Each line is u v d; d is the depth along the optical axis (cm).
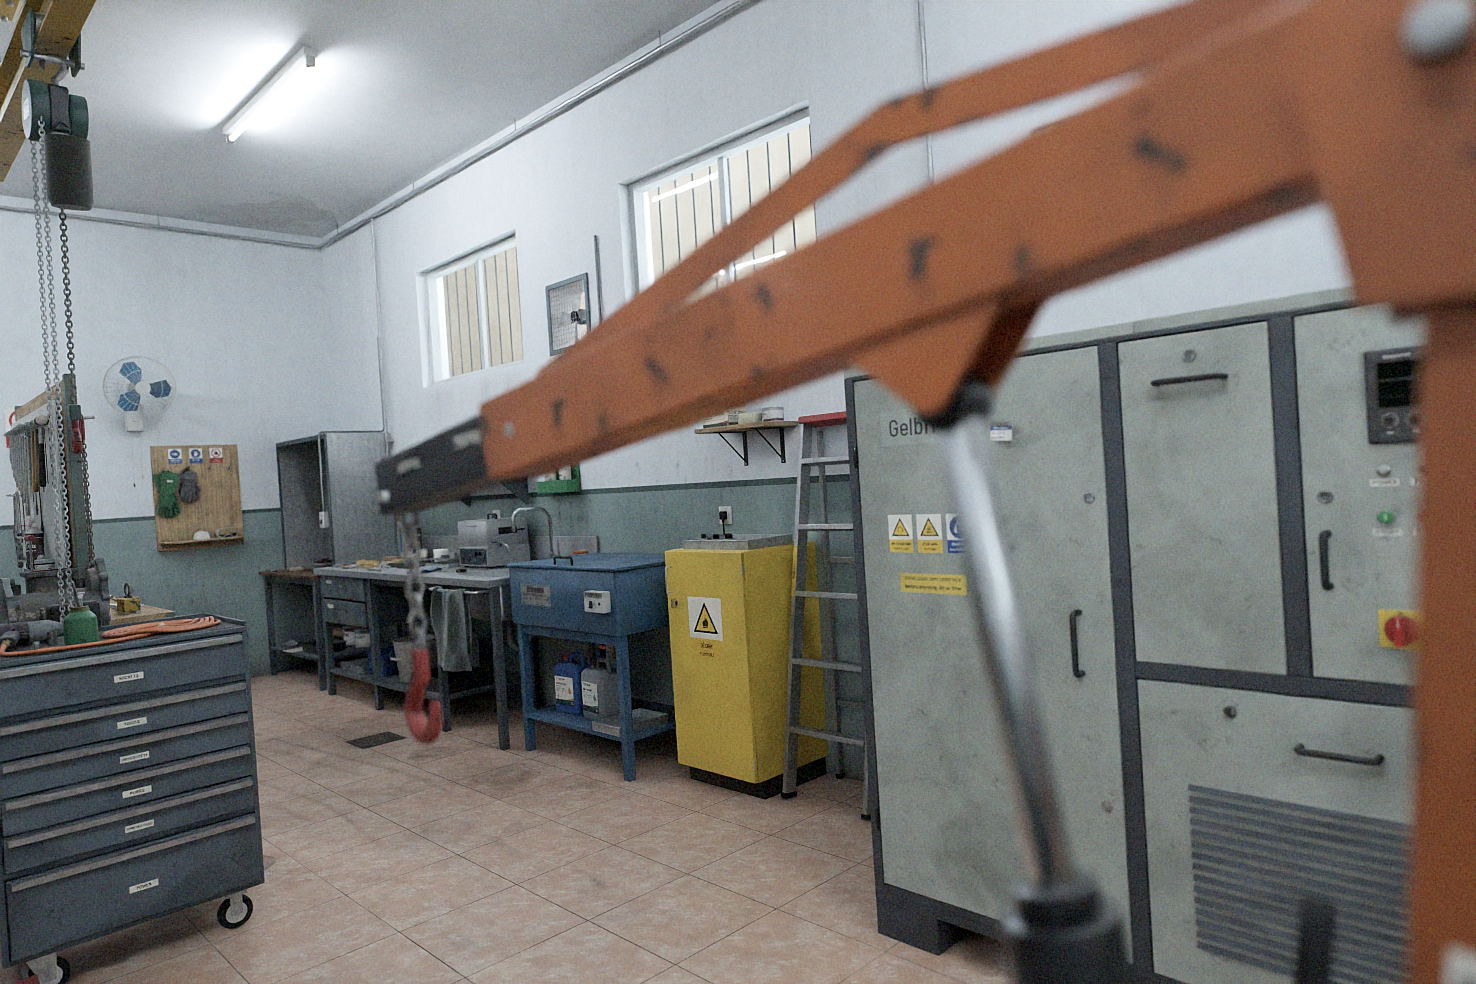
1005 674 62.6
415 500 120.0
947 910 240.9
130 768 261.3
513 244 568.7
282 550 723.4
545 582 436.4
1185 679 195.4
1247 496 185.0
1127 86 52.7
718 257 81.7
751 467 419.9
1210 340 188.3
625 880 302.6
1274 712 183.6
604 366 88.7
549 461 98.8
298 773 445.9
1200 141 50.1
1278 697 183.0
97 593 336.2
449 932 274.4
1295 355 178.8
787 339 72.0
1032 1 313.6
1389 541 168.6
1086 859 213.1
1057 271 56.5
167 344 672.7
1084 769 212.3
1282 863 183.8
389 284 669.5
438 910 289.4
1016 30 318.2
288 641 712.6
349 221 712.3
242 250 710.6
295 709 585.3
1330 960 79.6
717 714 378.0
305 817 382.8
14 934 242.0
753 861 311.2
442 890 303.8
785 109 394.6
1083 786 212.7
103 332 645.4
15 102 320.3
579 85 495.8
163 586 665.6
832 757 395.0
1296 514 179.0
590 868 313.9
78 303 635.7
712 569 375.4
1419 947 45.2
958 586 233.3
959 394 63.4
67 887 250.2
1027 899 60.9
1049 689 217.4
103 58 434.9
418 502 120.7
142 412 654.7
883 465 247.7
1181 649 195.6
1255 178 48.3
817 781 387.4
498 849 335.6
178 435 675.6
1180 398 193.0
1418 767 44.8
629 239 481.0
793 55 389.3
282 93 465.4
